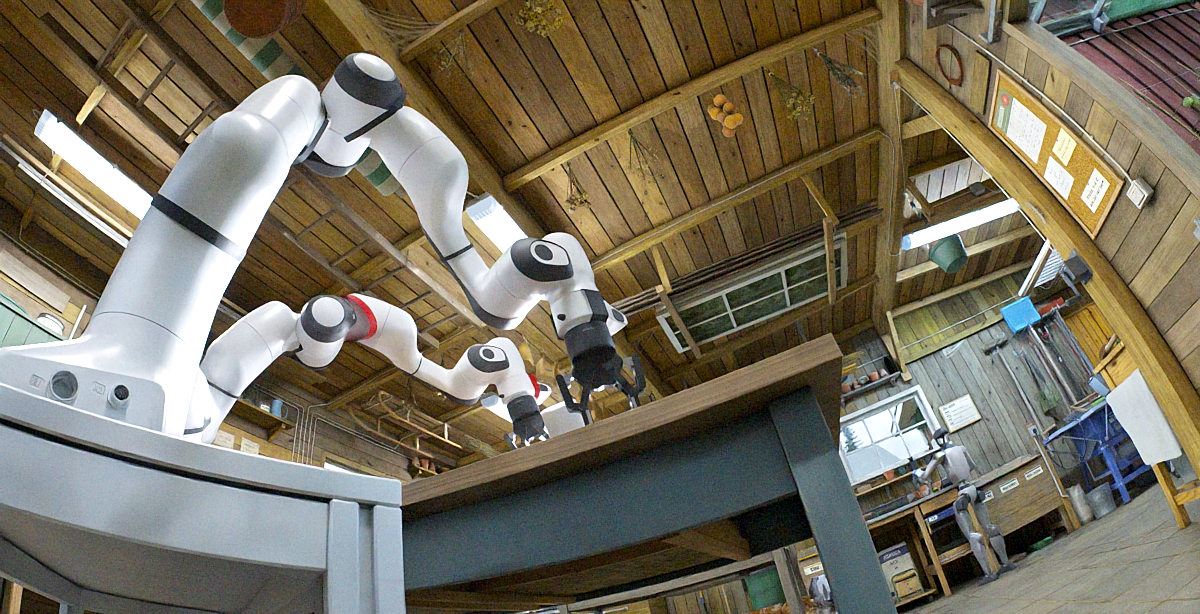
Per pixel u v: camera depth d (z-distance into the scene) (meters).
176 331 0.308
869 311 4.967
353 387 3.637
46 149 1.420
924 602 3.346
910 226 3.836
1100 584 1.258
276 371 3.258
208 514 0.167
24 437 0.114
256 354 0.799
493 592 1.008
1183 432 1.021
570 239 0.848
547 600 1.186
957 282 4.763
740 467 0.637
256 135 0.374
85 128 1.477
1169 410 1.086
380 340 1.022
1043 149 1.506
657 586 2.208
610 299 3.669
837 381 0.648
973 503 3.228
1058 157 1.433
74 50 1.106
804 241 2.964
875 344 4.952
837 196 3.408
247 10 1.078
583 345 0.758
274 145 0.394
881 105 2.761
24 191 1.352
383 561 0.215
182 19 1.385
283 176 0.415
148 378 0.263
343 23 1.487
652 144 2.687
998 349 4.278
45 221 1.665
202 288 0.346
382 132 0.694
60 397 0.193
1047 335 4.070
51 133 1.261
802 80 2.555
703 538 0.769
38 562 0.315
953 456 3.350
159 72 1.497
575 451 0.662
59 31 1.024
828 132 2.905
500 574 0.689
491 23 1.927
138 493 0.147
